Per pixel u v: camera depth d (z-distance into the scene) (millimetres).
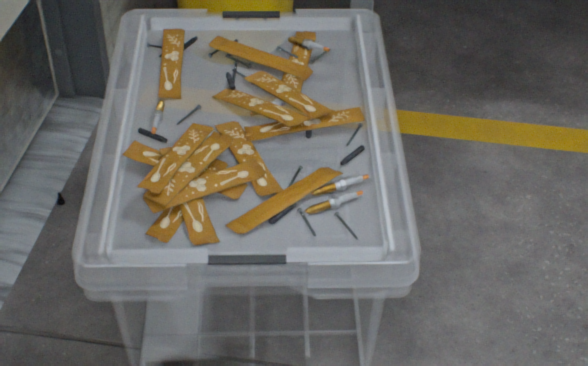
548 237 1517
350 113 1253
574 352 1342
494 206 1571
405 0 2070
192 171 1137
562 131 1727
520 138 1709
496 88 1826
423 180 1617
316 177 1157
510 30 1985
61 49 1692
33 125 1660
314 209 1122
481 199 1583
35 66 1638
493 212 1560
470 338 1358
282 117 1229
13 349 1326
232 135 1228
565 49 1934
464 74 1859
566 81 1848
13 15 1527
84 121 1716
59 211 1541
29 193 1567
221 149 1188
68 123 1710
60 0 1634
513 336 1362
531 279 1447
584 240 1514
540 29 1991
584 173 1639
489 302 1410
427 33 1970
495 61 1896
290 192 1138
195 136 1187
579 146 1695
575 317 1391
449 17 2020
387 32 1970
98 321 1368
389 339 1353
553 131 1726
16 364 1307
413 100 1791
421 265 1465
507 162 1658
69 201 1560
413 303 1406
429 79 1844
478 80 1845
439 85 1830
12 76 1548
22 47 1574
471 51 1922
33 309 1383
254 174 1169
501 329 1371
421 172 1633
